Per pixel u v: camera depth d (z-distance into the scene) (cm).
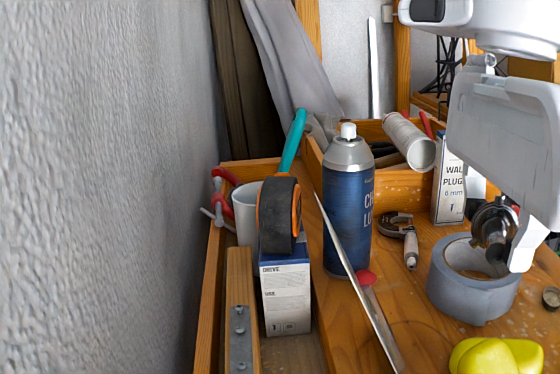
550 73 86.1
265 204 37.6
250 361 31.5
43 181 16.4
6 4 12.3
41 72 16.2
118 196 28.4
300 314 41.2
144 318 30.3
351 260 43.1
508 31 18.8
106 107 26.7
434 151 53.6
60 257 17.4
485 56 26.6
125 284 27.0
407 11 25.0
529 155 18.5
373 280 40.4
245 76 106.5
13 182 13.7
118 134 29.3
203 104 86.7
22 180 14.5
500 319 34.5
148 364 29.5
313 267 46.9
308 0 116.9
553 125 15.1
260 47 99.3
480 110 26.2
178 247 48.8
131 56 32.7
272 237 38.0
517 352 26.1
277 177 40.1
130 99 32.3
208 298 42.6
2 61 12.7
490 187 56.8
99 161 25.0
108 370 21.2
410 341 34.1
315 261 48.0
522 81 17.6
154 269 35.3
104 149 26.2
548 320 32.5
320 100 101.3
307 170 74.2
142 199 34.5
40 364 13.7
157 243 37.6
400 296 40.4
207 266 48.5
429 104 114.9
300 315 41.3
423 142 53.4
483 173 25.2
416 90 133.0
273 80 100.0
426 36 125.2
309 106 100.6
